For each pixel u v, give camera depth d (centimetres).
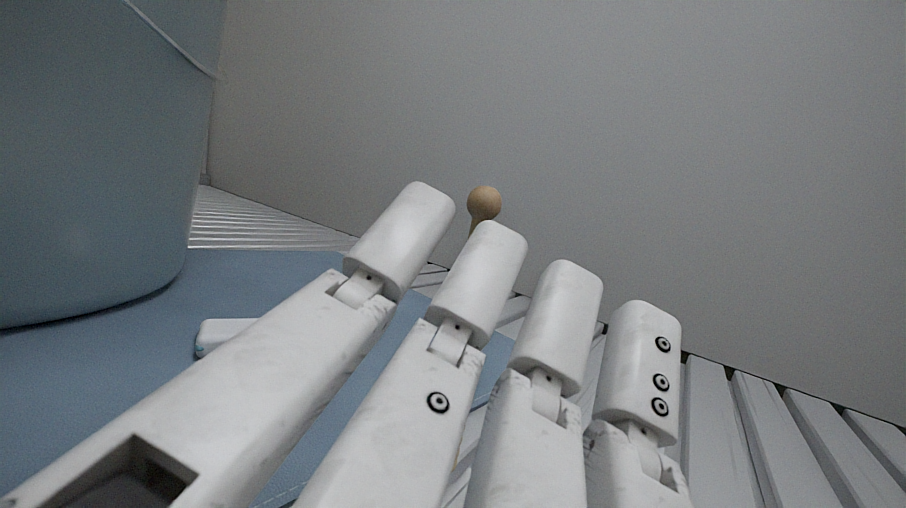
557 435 5.6
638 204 36.4
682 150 34.1
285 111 70.8
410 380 5.3
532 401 6.0
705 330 33.8
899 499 18.1
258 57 75.3
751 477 19.4
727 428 21.7
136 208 19.2
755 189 31.3
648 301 36.4
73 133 15.7
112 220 18.2
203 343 17.1
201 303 23.5
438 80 49.6
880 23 26.8
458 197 48.8
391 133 55.1
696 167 33.6
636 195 36.5
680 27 33.7
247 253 37.0
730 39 31.7
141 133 18.2
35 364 14.9
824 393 29.5
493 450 5.2
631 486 5.4
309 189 67.7
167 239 22.1
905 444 24.5
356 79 58.9
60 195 16.0
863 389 28.2
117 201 18.1
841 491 18.9
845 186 28.2
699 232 33.7
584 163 39.2
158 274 22.1
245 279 29.5
